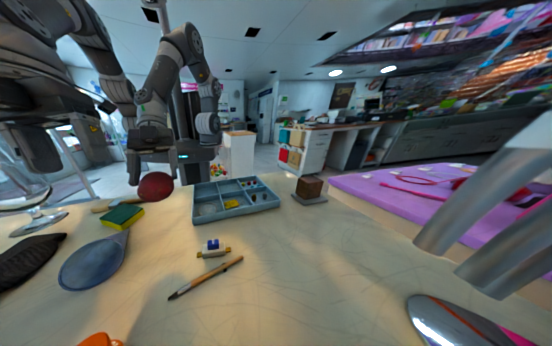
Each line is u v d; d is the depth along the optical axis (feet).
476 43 12.824
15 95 0.618
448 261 0.827
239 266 0.738
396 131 7.554
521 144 0.328
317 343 0.531
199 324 0.563
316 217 1.064
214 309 0.595
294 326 0.557
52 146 0.773
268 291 0.641
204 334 0.543
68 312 0.653
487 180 0.352
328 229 0.958
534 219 0.477
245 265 0.742
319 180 1.214
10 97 0.605
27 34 0.689
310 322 0.568
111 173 8.789
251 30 5.677
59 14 0.915
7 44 0.648
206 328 0.554
